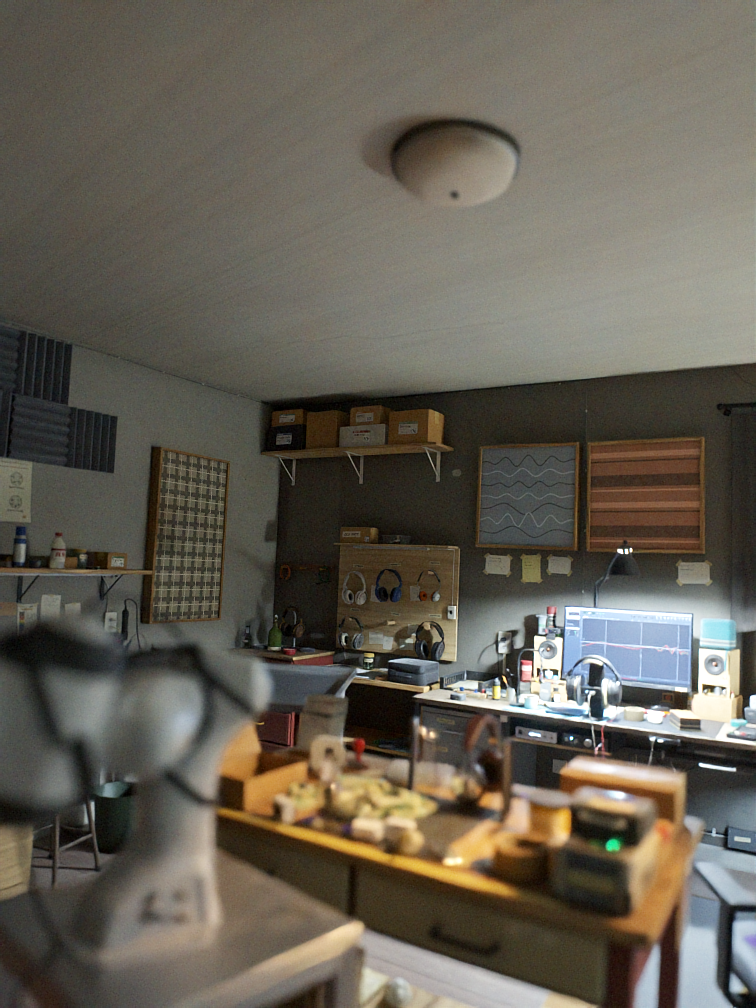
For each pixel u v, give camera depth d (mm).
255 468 4787
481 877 1247
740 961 1698
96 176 1987
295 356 3751
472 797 1586
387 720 4404
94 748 722
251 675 1014
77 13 1359
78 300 3007
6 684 664
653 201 2003
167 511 4052
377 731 4356
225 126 1734
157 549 3992
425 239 2321
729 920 1646
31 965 884
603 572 3808
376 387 4355
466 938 1221
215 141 1801
